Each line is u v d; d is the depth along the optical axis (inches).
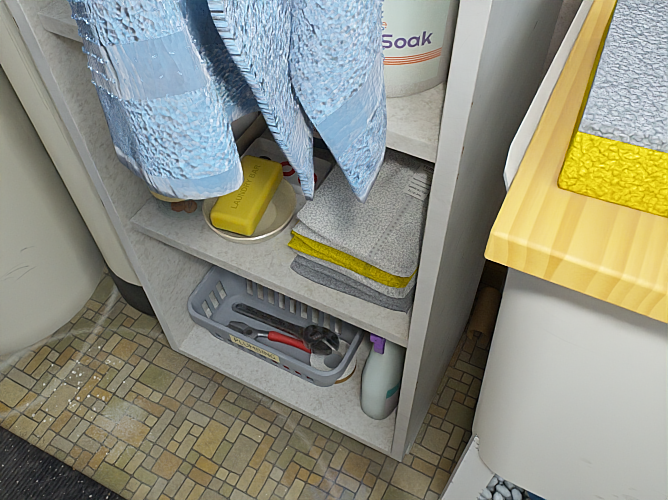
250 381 41.38
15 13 23.06
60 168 37.30
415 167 29.86
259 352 39.49
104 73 11.05
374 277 27.77
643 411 13.31
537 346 13.43
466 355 45.97
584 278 9.23
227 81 13.32
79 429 43.34
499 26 15.99
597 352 12.42
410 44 18.13
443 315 29.72
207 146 10.39
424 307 24.63
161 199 31.38
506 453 18.78
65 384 45.34
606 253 9.10
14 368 46.20
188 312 42.36
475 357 45.86
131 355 46.59
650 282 8.79
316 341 41.62
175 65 9.65
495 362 16.02
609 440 15.01
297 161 12.71
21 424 43.66
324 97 11.38
